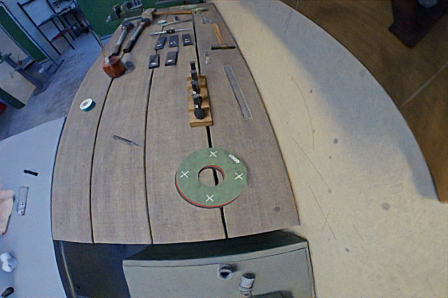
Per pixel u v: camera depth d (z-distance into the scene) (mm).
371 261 153
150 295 274
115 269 987
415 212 104
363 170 180
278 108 418
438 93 62
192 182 390
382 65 101
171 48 612
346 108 190
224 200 376
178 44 625
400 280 99
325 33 169
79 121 469
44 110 1588
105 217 360
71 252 1001
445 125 64
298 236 403
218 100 492
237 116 470
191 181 391
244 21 466
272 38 326
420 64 67
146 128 468
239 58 579
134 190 389
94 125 461
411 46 64
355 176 195
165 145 435
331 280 238
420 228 95
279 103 404
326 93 221
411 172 111
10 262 310
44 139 544
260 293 283
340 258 222
